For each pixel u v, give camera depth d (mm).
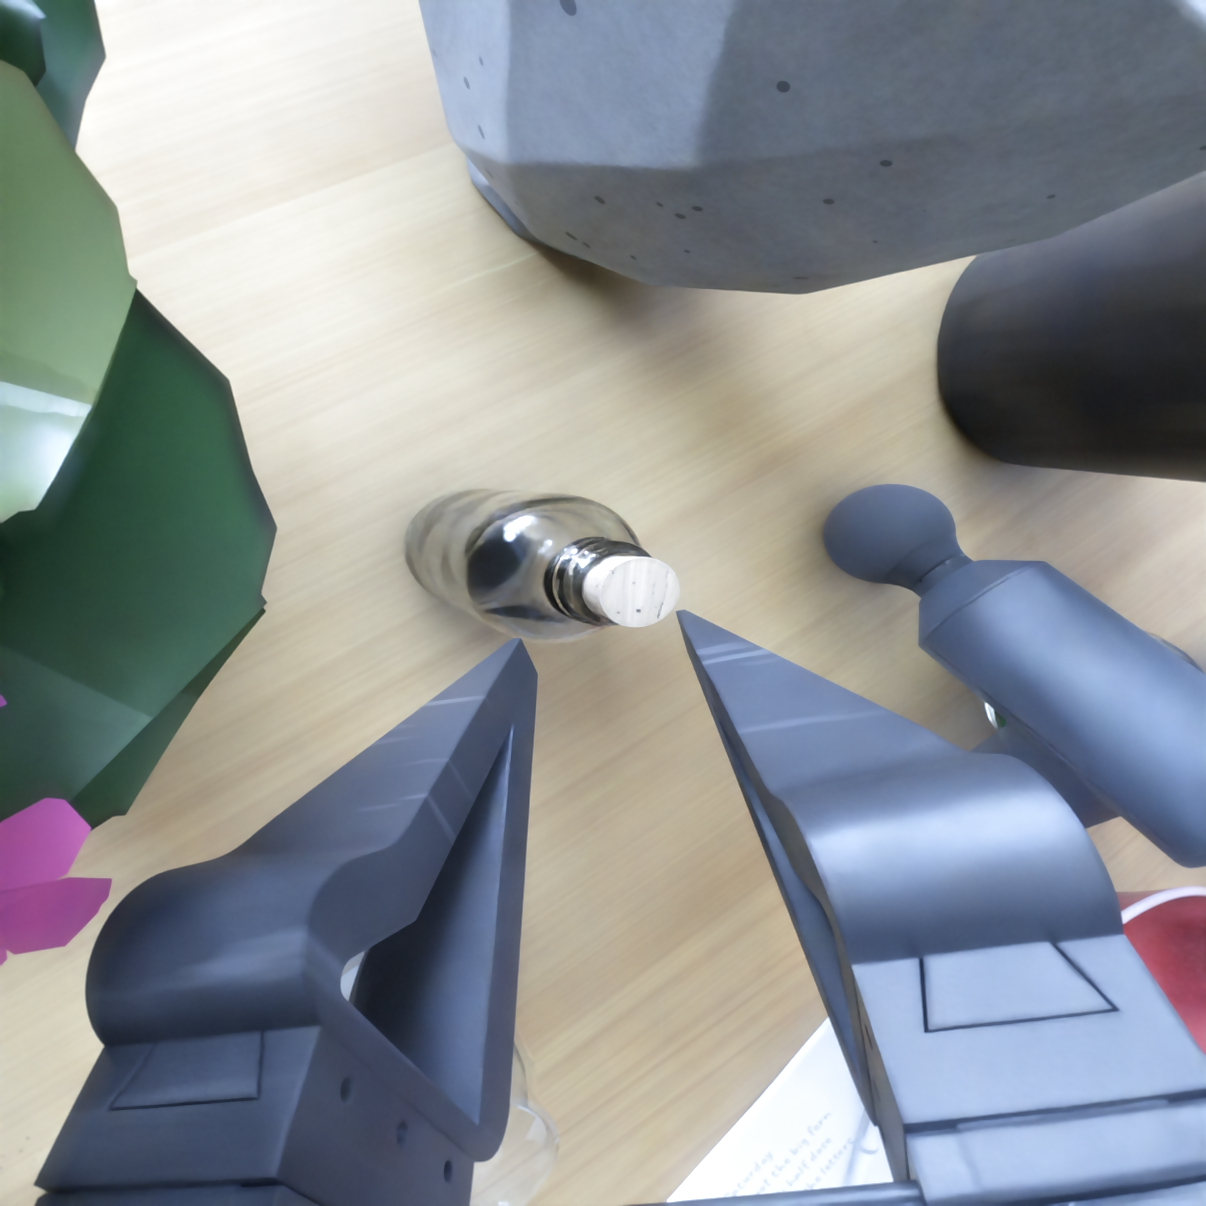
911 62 85
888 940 59
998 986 57
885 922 59
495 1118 92
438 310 214
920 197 106
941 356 281
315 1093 62
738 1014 308
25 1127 210
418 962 101
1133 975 55
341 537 215
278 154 193
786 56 90
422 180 207
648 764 269
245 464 64
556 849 261
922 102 89
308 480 209
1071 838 59
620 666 257
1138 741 203
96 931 209
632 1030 288
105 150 179
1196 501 363
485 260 217
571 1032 277
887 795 65
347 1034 68
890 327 275
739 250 135
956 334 273
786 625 281
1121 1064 50
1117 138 92
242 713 213
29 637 64
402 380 214
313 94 193
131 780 76
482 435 225
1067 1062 51
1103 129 90
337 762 226
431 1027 95
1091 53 79
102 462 64
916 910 59
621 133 114
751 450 262
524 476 232
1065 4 74
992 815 61
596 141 119
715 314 247
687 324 244
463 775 101
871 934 59
